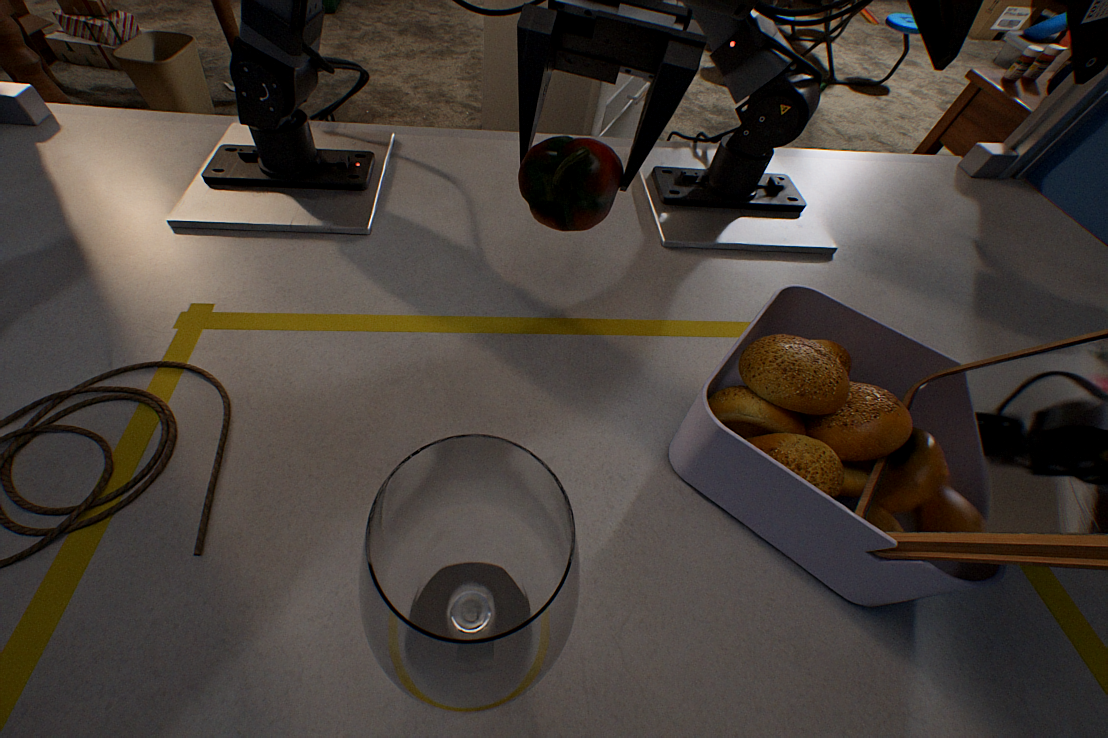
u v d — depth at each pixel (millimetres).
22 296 460
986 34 3343
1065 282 588
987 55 3186
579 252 557
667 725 293
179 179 588
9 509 343
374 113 2177
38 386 403
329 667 298
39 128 631
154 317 455
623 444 408
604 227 590
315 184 575
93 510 345
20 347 425
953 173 734
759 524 354
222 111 2092
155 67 1703
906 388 404
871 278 568
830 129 2411
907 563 281
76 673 290
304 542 342
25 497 348
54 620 304
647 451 406
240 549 336
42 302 457
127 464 367
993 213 672
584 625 322
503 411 420
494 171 648
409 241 548
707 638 323
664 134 2253
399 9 2994
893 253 601
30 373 410
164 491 357
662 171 646
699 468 362
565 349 467
